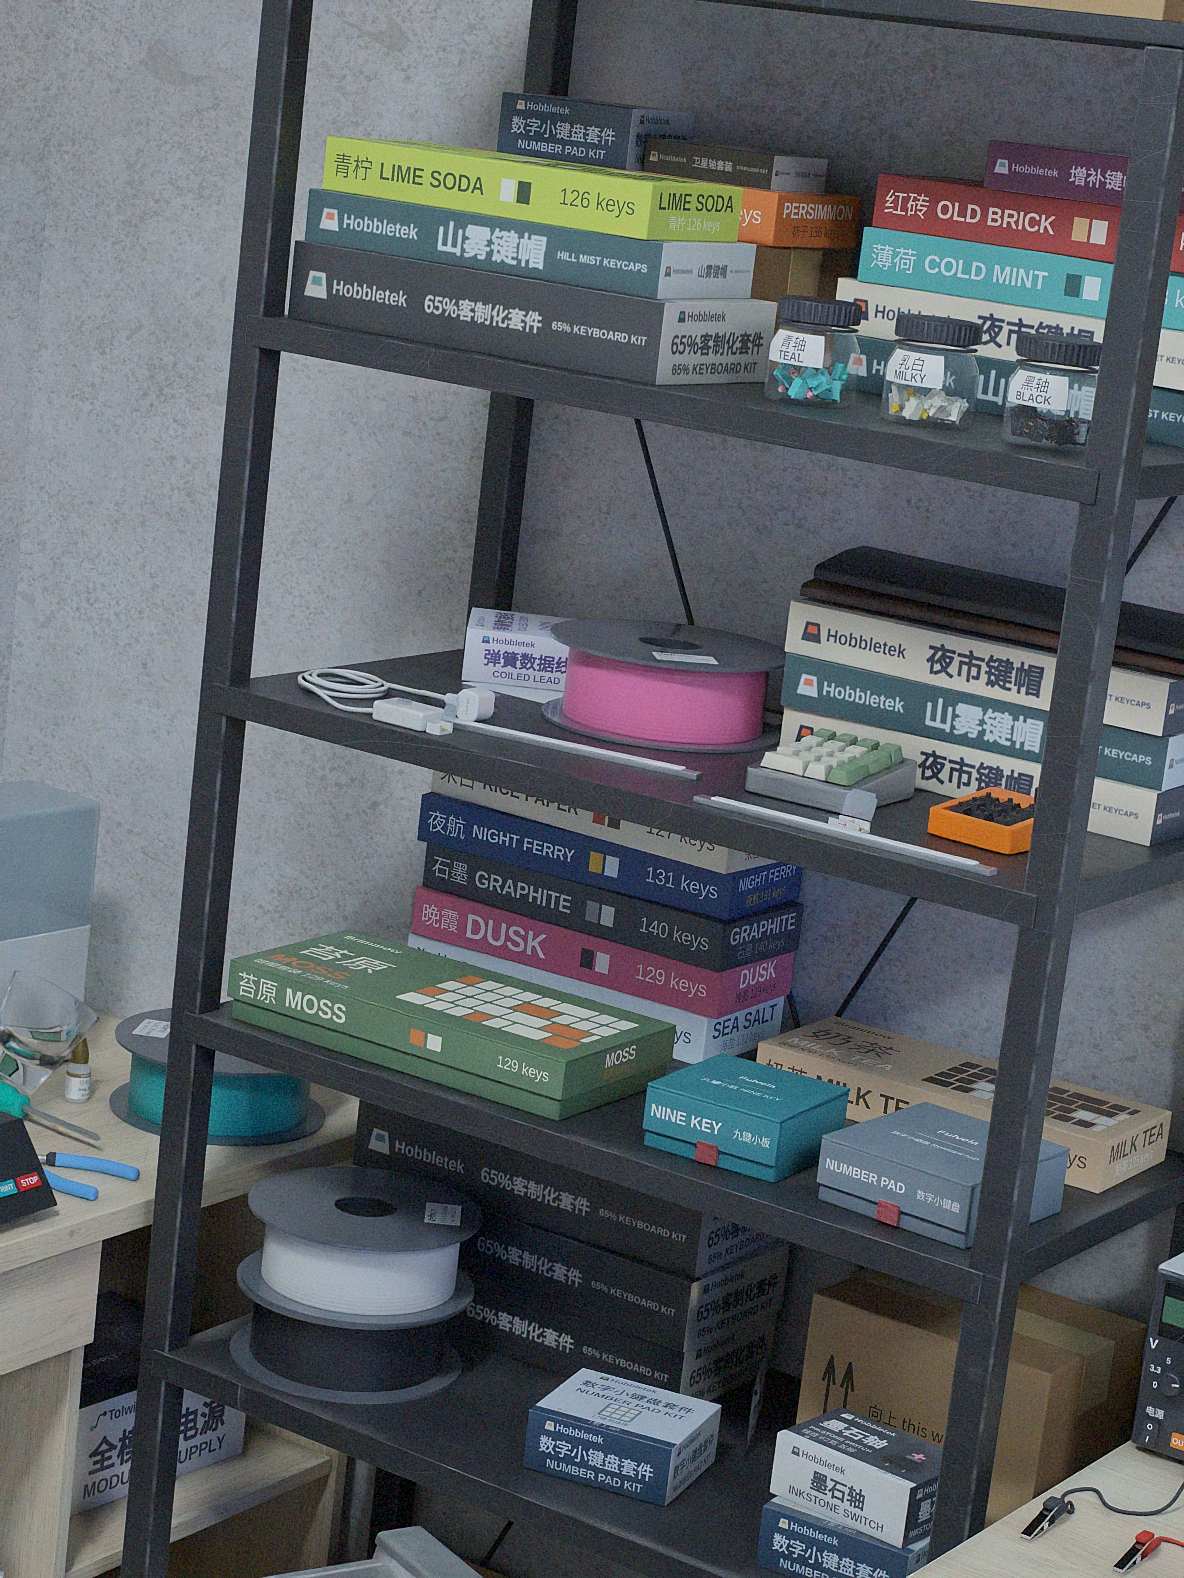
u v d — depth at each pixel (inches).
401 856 128.58
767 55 115.84
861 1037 113.96
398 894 128.87
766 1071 107.69
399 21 124.20
